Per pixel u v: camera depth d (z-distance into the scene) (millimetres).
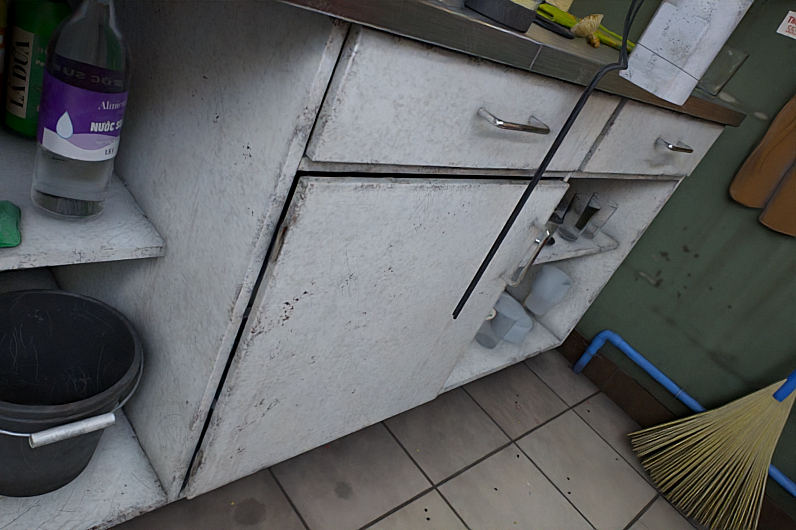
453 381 1368
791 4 1383
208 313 731
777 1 1401
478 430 1420
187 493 868
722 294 1545
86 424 710
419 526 1127
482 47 627
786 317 1452
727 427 1416
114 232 766
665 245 1631
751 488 1380
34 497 790
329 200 645
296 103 573
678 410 1651
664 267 1639
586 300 1670
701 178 1552
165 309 812
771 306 1471
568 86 820
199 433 810
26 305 802
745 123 1471
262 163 622
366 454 1217
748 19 1445
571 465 1455
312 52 550
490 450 1380
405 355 1039
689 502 1528
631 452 1603
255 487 1051
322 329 807
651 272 1664
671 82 719
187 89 713
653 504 1462
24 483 761
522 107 780
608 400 1770
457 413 1439
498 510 1240
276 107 596
